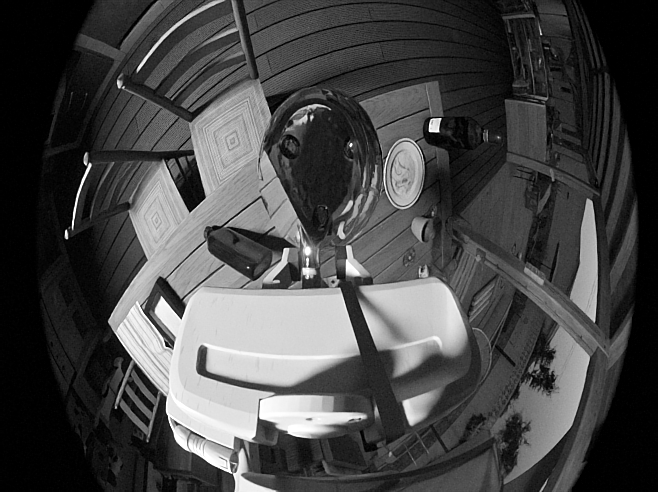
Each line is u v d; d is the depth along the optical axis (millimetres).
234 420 54
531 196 3276
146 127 642
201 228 413
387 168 549
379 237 639
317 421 57
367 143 129
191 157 874
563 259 4545
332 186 198
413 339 85
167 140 756
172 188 556
